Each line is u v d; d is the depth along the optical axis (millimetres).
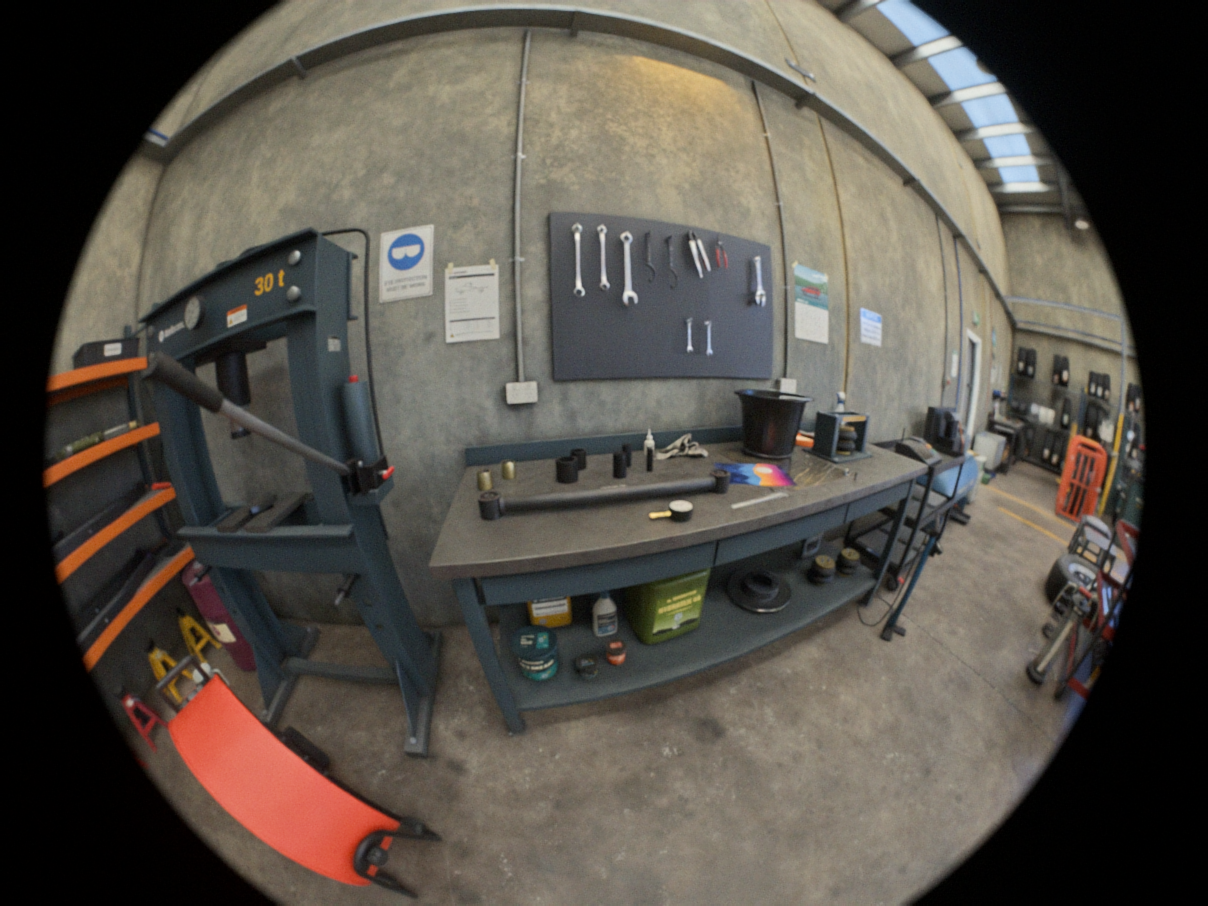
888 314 1622
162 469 783
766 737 829
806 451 1332
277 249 471
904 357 1780
